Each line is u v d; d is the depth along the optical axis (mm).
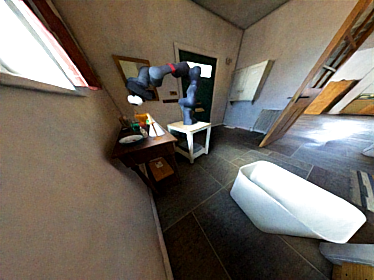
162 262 435
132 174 618
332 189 785
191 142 926
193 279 424
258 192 458
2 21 277
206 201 746
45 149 187
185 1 1095
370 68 2801
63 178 194
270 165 604
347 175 908
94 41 927
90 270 164
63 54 313
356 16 607
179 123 1126
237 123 2539
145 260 323
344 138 1638
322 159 1148
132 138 512
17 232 114
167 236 564
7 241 105
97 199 251
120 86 1217
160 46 1202
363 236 522
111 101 1166
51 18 313
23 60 325
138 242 333
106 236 225
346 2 931
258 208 498
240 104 2253
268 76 1633
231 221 616
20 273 104
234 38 1648
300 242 513
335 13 992
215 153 1402
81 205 203
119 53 1055
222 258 475
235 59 1903
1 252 99
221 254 488
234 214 653
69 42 361
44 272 119
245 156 1291
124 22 956
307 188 462
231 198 758
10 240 107
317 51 1164
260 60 1634
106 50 996
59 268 132
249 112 2155
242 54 1813
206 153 1357
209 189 845
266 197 422
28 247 116
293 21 1216
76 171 231
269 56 1524
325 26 1062
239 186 597
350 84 3141
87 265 163
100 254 192
